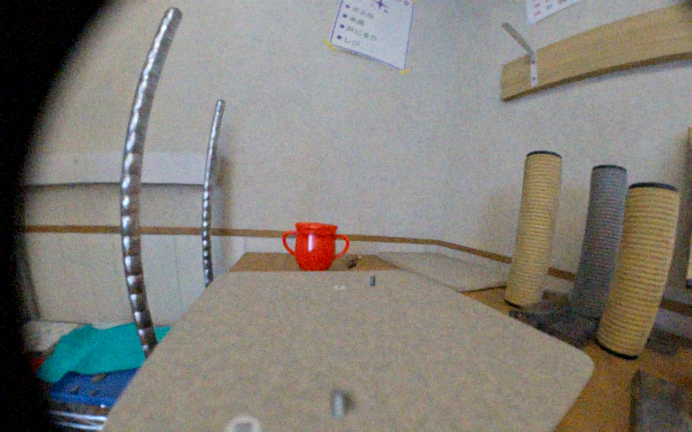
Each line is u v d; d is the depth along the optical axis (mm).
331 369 129
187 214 428
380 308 240
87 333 220
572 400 109
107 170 260
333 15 477
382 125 662
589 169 386
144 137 145
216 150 397
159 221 387
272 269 400
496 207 632
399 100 670
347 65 553
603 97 326
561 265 456
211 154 387
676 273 236
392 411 102
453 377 135
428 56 681
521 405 107
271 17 392
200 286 474
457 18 698
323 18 466
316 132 565
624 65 255
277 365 121
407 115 698
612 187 265
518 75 495
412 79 673
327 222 641
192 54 319
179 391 74
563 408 101
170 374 81
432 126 758
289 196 568
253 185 510
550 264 481
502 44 544
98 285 293
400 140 706
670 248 149
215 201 464
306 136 553
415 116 714
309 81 513
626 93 279
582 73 339
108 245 305
